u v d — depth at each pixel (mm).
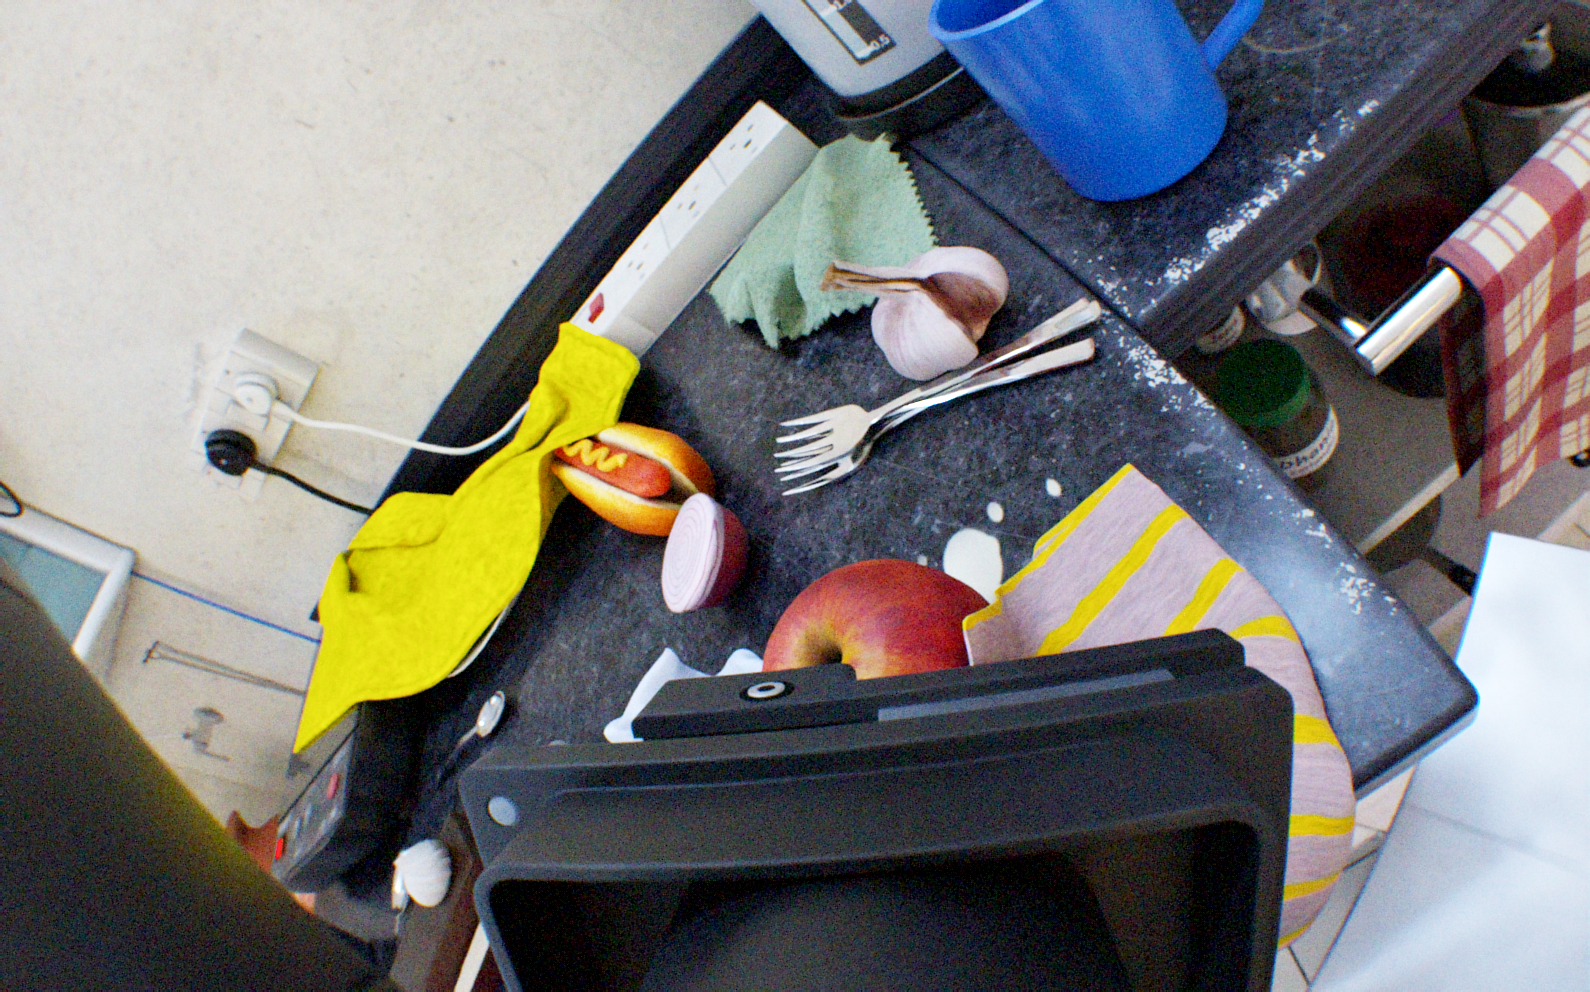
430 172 563
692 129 585
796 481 337
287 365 617
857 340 351
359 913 522
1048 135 243
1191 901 79
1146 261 243
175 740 998
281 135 502
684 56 550
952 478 269
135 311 556
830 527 306
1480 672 189
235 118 479
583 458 401
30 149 425
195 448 635
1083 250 268
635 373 471
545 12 499
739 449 384
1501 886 156
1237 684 78
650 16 521
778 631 201
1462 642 197
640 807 81
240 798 1095
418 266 617
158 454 662
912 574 190
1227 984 67
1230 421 198
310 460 723
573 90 548
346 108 505
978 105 367
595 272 655
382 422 717
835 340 364
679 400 462
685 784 85
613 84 553
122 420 623
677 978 59
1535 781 162
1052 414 248
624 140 588
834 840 68
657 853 70
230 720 990
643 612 384
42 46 377
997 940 56
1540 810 157
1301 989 659
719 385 432
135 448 649
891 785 78
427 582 526
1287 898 149
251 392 592
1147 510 203
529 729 423
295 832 538
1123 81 210
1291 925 154
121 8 386
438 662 508
